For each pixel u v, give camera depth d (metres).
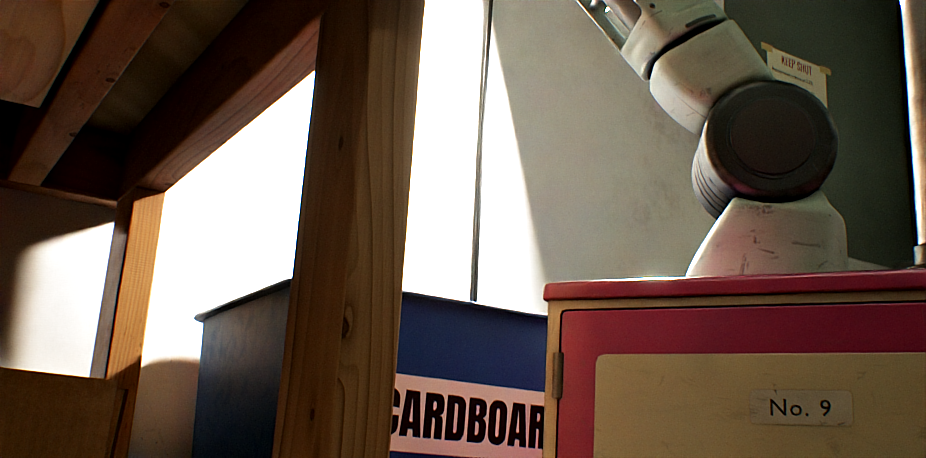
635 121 1.759
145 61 1.008
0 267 1.162
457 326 1.014
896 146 2.604
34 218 1.193
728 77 0.992
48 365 1.168
